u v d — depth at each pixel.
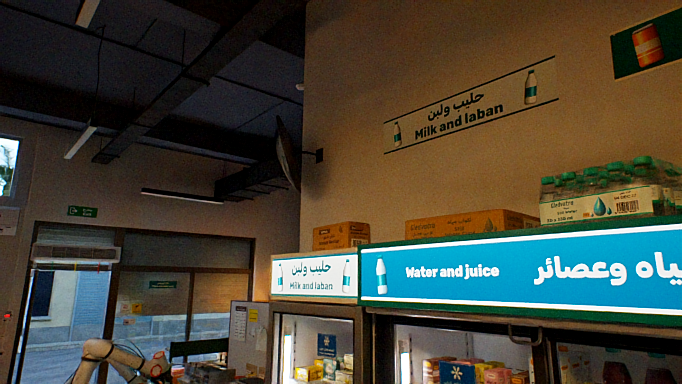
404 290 1.351
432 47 2.365
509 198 1.897
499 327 1.219
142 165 6.903
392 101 2.547
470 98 2.122
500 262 1.119
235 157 6.490
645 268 0.883
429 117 2.306
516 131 1.916
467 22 2.207
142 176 6.878
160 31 3.865
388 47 2.640
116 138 5.407
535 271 1.048
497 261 1.126
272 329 2.004
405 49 2.524
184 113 5.679
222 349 5.210
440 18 2.350
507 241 1.112
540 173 1.808
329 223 2.847
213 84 4.853
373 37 2.762
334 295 1.702
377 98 2.652
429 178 2.254
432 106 2.301
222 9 3.227
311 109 3.198
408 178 2.366
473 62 2.144
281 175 5.925
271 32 3.487
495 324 1.229
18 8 3.601
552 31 1.857
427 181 2.261
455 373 1.309
